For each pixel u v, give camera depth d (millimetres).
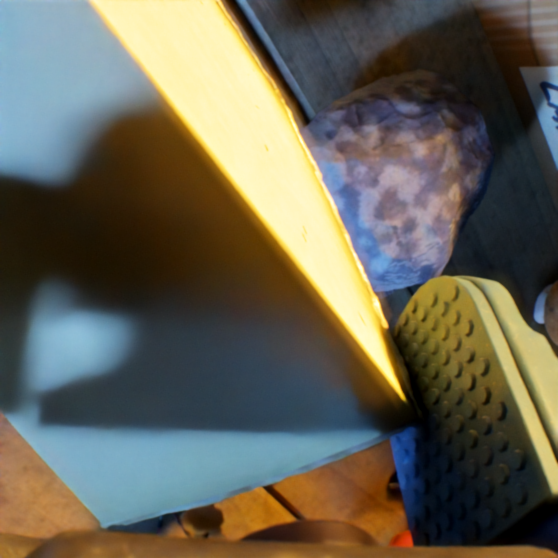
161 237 68
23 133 57
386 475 350
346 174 222
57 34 51
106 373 81
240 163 73
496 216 330
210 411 91
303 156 155
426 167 220
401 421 101
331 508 337
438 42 280
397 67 274
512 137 319
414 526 99
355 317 93
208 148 62
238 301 77
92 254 68
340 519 343
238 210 67
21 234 64
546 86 282
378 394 95
